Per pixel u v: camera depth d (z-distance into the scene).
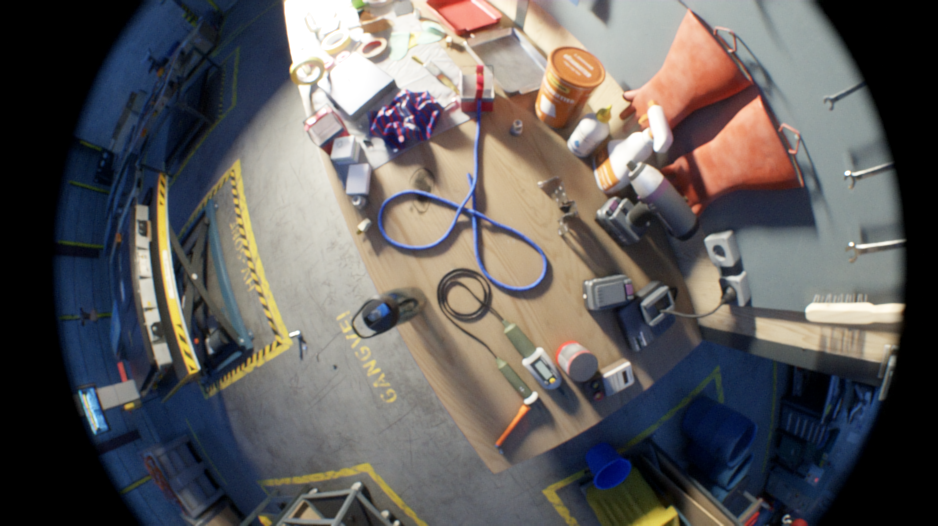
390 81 0.615
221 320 1.331
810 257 0.195
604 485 1.246
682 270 0.632
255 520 1.422
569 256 0.638
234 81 1.614
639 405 1.502
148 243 0.764
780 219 0.250
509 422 0.623
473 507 1.474
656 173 0.392
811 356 0.204
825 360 0.158
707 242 0.443
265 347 1.518
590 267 0.637
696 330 0.630
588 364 0.534
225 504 1.264
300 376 1.513
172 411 1.473
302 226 1.549
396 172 0.646
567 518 1.463
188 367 0.805
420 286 0.636
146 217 0.757
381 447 1.495
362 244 0.640
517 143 0.648
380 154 0.647
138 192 1.553
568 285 0.636
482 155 0.647
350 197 0.644
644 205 0.466
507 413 0.624
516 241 0.639
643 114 0.439
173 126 1.368
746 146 0.240
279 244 1.545
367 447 1.495
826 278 0.160
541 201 0.643
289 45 1.620
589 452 1.472
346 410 1.505
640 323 0.592
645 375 0.626
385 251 0.639
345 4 0.675
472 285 0.636
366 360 1.518
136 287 0.603
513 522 1.465
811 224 0.178
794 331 0.262
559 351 0.615
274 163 1.568
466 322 0.633
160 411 1.463
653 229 0.640
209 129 1.593
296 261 1.541
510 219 0.641
